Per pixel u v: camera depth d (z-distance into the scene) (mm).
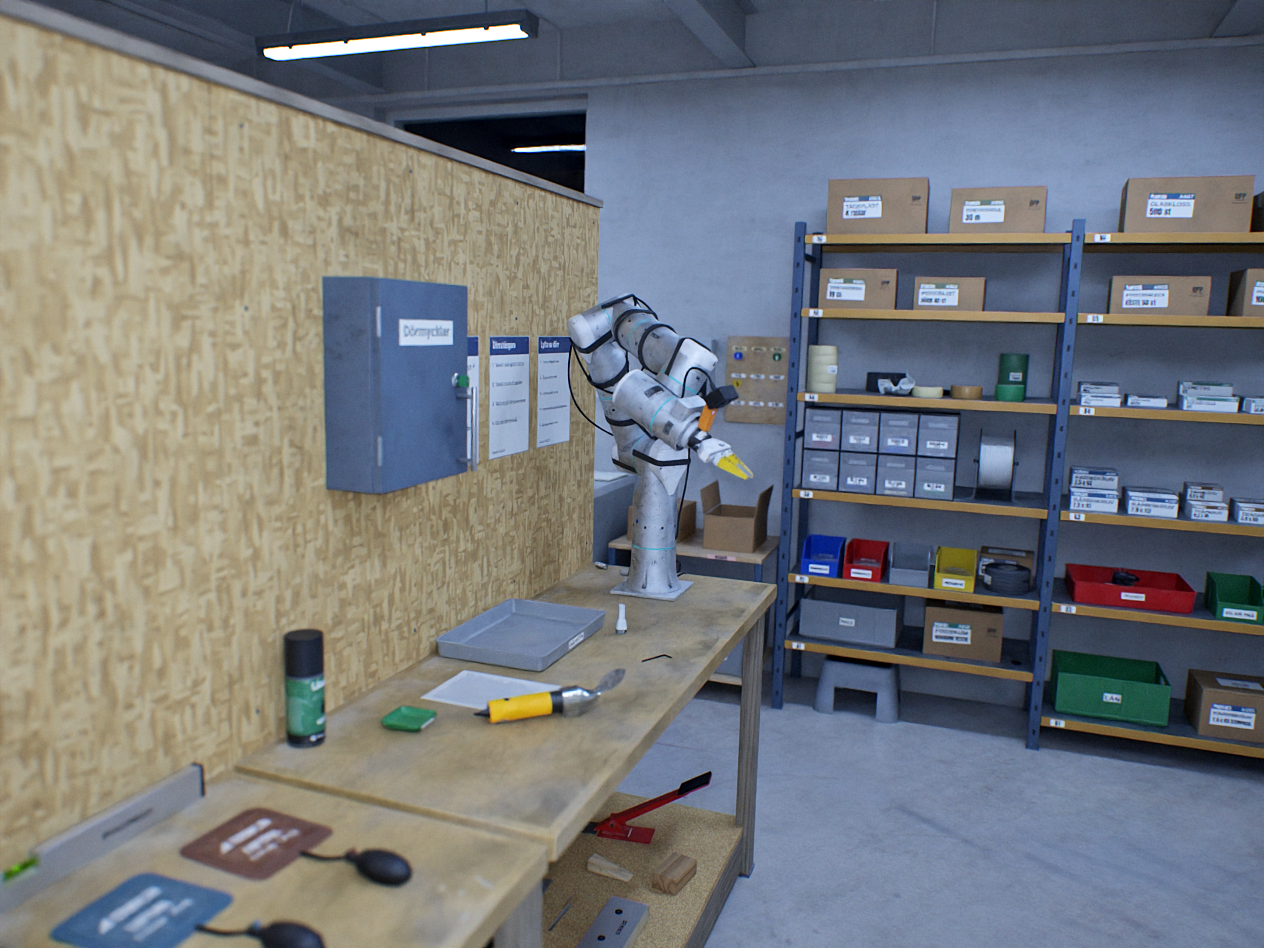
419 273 1974
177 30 4657
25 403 1183
